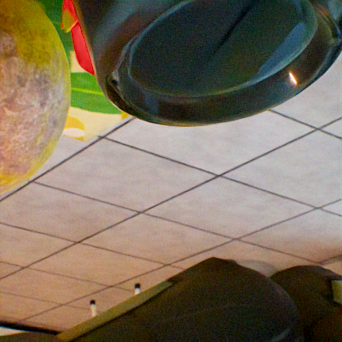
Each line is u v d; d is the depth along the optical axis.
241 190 2.671
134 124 2.282
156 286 0.085
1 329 4.248
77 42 0.371
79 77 0.531
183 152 2.432
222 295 0.081
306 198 2.714
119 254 3.285
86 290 3.755
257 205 2.781
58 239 3.148
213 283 0.082
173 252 3.243
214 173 2.559
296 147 2.379
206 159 2.470
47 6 0.462
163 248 3.204
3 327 4.435
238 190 2.672
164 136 2.342
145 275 3.524
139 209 2.847
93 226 3.010
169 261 3.345
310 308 0.092
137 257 3.312
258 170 2.529
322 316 0.091
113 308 0.084
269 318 0.080
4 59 0.393
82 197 2.766
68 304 3.979
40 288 3.749
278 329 0.080
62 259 3.364
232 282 0.082
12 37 0.396
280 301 0.083
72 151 2.449
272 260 3.293
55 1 0.458
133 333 0.078
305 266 0.103
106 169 2.557
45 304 3.991
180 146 2.396
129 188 2.685
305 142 2.348
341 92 2.091
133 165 2.524
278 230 2.988
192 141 2.365
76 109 0.570
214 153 2.431
